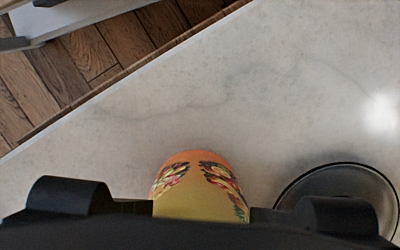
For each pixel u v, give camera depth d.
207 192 0.184
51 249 0.055
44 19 0.962
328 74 0.244
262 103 0.249
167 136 0.256
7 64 1.146
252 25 0.234
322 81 0.245
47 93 1.176
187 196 0.178
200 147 0.258
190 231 0.055
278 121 0.253
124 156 0.260
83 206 0.094
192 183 0.194
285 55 0.240
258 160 0.261
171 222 0.055
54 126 0.254
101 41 1.130
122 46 1.135
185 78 0.244
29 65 1.148
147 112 0.250
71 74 1.159
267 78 0.244
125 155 0.259
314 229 0.094
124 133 0.255
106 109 0.249
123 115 0.251
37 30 0.970
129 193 0.268
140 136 0.255
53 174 0.264
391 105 0.250
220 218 0.159
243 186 0.267
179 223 0.055
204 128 0.254
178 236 0.055
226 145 0.258
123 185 0.266
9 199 0.270
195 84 0.245
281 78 0.244
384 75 0.244
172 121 0.252
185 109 0.250
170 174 0.218
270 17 0.233
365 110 0.251
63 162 0.261
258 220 0.152
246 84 0.245
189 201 0.172
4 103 1.184
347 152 0.261
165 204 0.174
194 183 0.194
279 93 0.247
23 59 1.142
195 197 0.176
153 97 0.247
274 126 0.254
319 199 0.100
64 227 0.055
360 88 0.247
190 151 0.254
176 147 0.258
